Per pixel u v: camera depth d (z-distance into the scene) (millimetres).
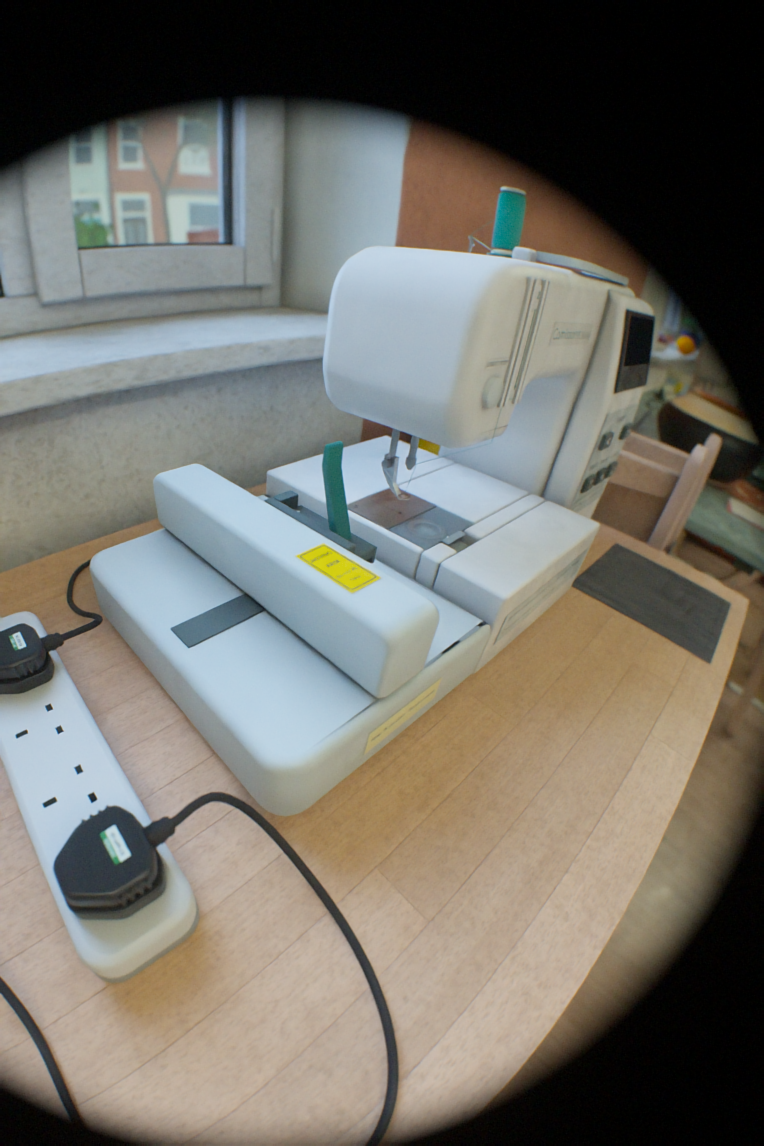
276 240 708
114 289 612
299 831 279
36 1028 189
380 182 567
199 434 574
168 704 352
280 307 807
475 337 253
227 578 365
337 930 237
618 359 346
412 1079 183
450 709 353
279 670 290
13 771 267
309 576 273
